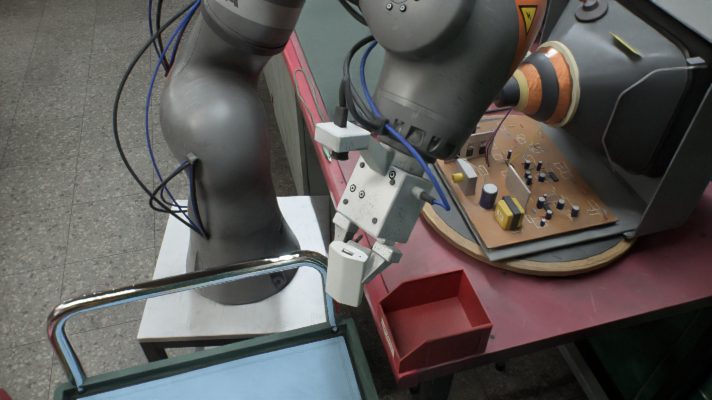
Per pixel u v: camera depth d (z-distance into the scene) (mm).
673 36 753
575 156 1038
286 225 1150
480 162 1005
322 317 1091
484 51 478
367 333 1742
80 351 1692
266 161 933
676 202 850
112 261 1942
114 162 2318
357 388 777
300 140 1722
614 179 993
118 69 2833
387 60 525
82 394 771
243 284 1088
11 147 2384
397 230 545
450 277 825
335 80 1290
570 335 833
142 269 1917
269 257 754
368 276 552
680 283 890
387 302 824
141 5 3347
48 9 3303
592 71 796
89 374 1638
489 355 804
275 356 811
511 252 869
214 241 1034
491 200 906
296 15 832
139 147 2389
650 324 1315
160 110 911
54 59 2899
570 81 811
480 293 874
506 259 879
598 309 853
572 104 823
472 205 926
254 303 1114
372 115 522
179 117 860
